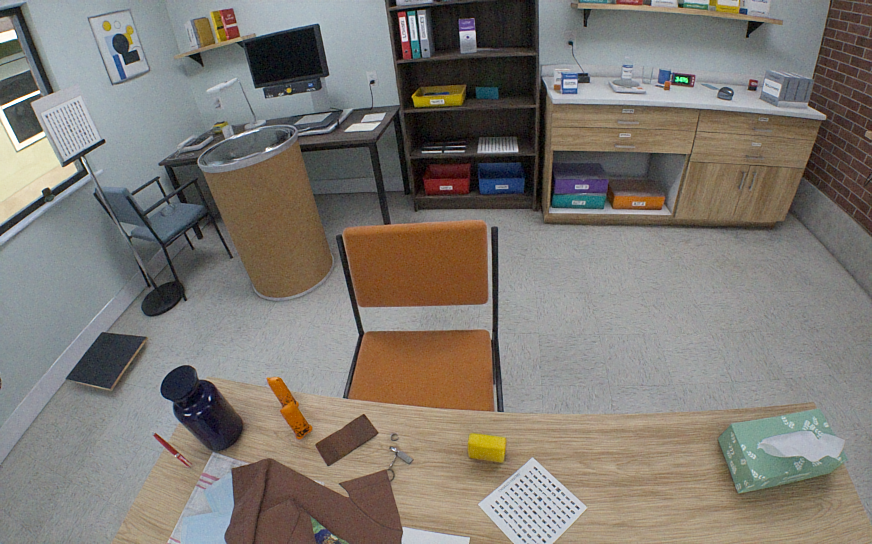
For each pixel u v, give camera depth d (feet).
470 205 9.342
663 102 6.131
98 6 6.275
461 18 7.662
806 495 1.572
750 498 1.679
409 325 6.555
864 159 5.308
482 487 2.100
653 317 5.938
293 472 2.263
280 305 7.325
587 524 1.816
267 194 6.194
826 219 6.485
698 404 4.532
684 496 1.808
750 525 1.561
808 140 5.828
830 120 6.158
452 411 2.562
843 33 5.293
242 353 6.382
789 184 6.468
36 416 5.304
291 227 6.745
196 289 8.050
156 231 7.386
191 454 2.398
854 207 5.680
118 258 7.597
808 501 1.541
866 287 5.295
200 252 9.328
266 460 2.313
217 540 1.865
